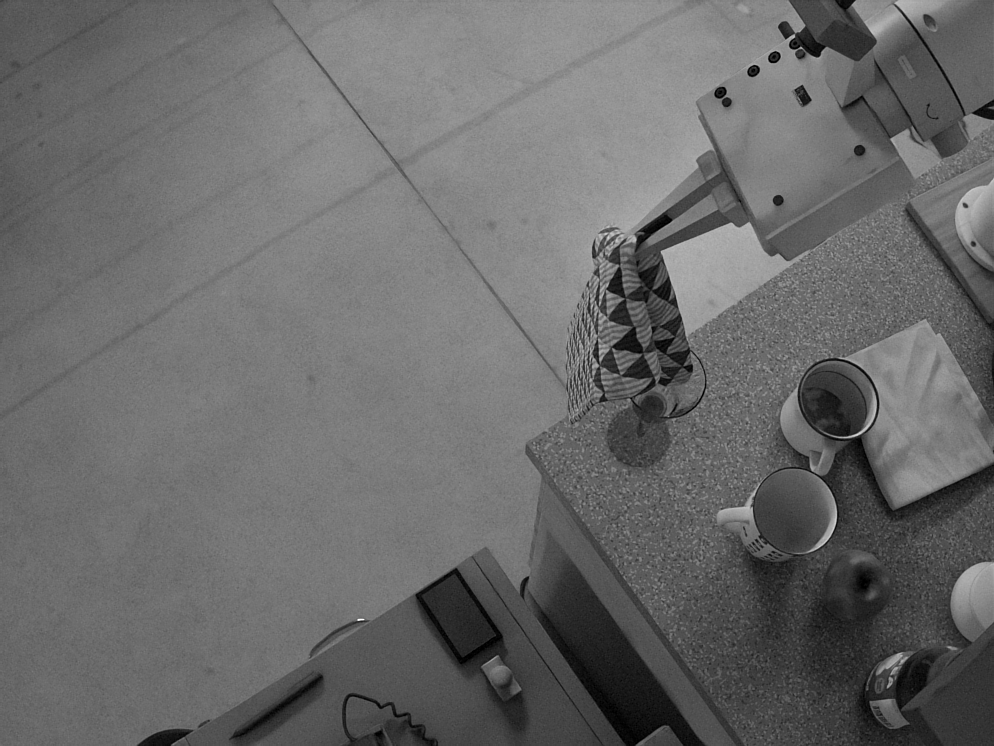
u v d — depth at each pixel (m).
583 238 2.059
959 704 0.443
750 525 0.817
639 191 2.104
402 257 2.050
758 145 0.492
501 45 2.282
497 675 0.964
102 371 1.961
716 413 0.952
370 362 1.955
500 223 2.078
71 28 2.369
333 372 1.948
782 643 0.859
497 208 2.093
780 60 0.494
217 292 2.028
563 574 1.233
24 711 1.675
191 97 2.247
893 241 1.027
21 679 1.701
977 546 0.887
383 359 1.957
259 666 1.715
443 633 1.036
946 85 0.424
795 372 0.967
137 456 1.884
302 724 1.006
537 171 2.130
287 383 1.941
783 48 0.495
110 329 2.000
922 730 0.450
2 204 2.144
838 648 0.854
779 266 2.023
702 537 0.902
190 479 1.863
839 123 0.461
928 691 0.457
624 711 1.515
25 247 2.092
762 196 0.483
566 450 0.940
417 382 1.935
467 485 1.849
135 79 2.280
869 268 1.014
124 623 1.748
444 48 2.282
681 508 0.914
